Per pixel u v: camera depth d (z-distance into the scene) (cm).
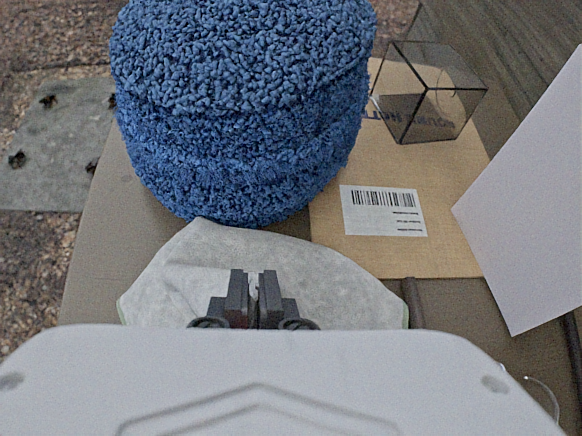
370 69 41.6
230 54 17.6
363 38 20.8
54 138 119.8
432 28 68.6
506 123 41.1
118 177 29.9
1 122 121.9
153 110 18.7
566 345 26.6
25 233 99.8
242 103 18.2
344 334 7.0
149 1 19.2
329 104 21.5
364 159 33.7
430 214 31.4
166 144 21.6
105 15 167.4
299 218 30.0
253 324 13.4
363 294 25.3
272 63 17.9
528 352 26.0
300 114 19.7
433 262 28.9
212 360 5.8
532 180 22.1
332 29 19.6
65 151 117.3
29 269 94.3
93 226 27.3
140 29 18.5
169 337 6.4
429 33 70.0
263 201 24.7
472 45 54.3
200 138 19.9
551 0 34.9
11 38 152.5
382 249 28.9
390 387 5.3
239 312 10.6
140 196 29.2
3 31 156.9
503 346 26.1
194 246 24.3
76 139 120.6
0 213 101.8
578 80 16.7
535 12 38.1
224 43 17.6
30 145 117.0
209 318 10.4
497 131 39.9
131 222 27.9
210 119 18.5
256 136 19.9
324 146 23.5
